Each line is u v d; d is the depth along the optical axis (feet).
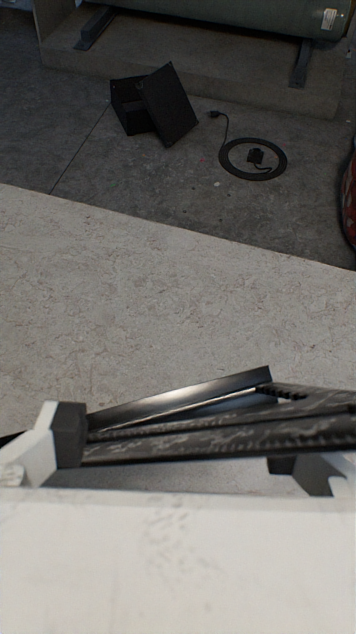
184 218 6.311
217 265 1.845
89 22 8.270
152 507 0.374
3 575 0.319
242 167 6.997
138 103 7.885
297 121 7.766
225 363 1.589
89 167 6.865
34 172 6.755
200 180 6.785
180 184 6.717
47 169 6.804
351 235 5.839
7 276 1.774
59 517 0.362
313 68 8.038
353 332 1.683
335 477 0.444
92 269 1.810
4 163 6.850
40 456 0.485
